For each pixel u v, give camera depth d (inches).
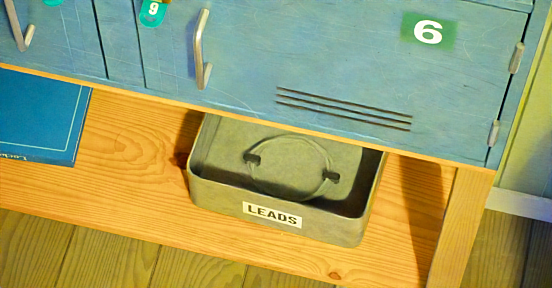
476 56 51.85
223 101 59.54
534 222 90.05
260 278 88.22
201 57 54.24
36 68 61.00
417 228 76.04
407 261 75.17
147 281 88.09
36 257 88.77
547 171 84.91
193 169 75.08
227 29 54.40
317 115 58.64
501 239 89.50
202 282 88.08
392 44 52.51
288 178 77.16
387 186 77.15
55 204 76.56
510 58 51.43
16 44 59.54
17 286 87.89
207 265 88.59
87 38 57.63
